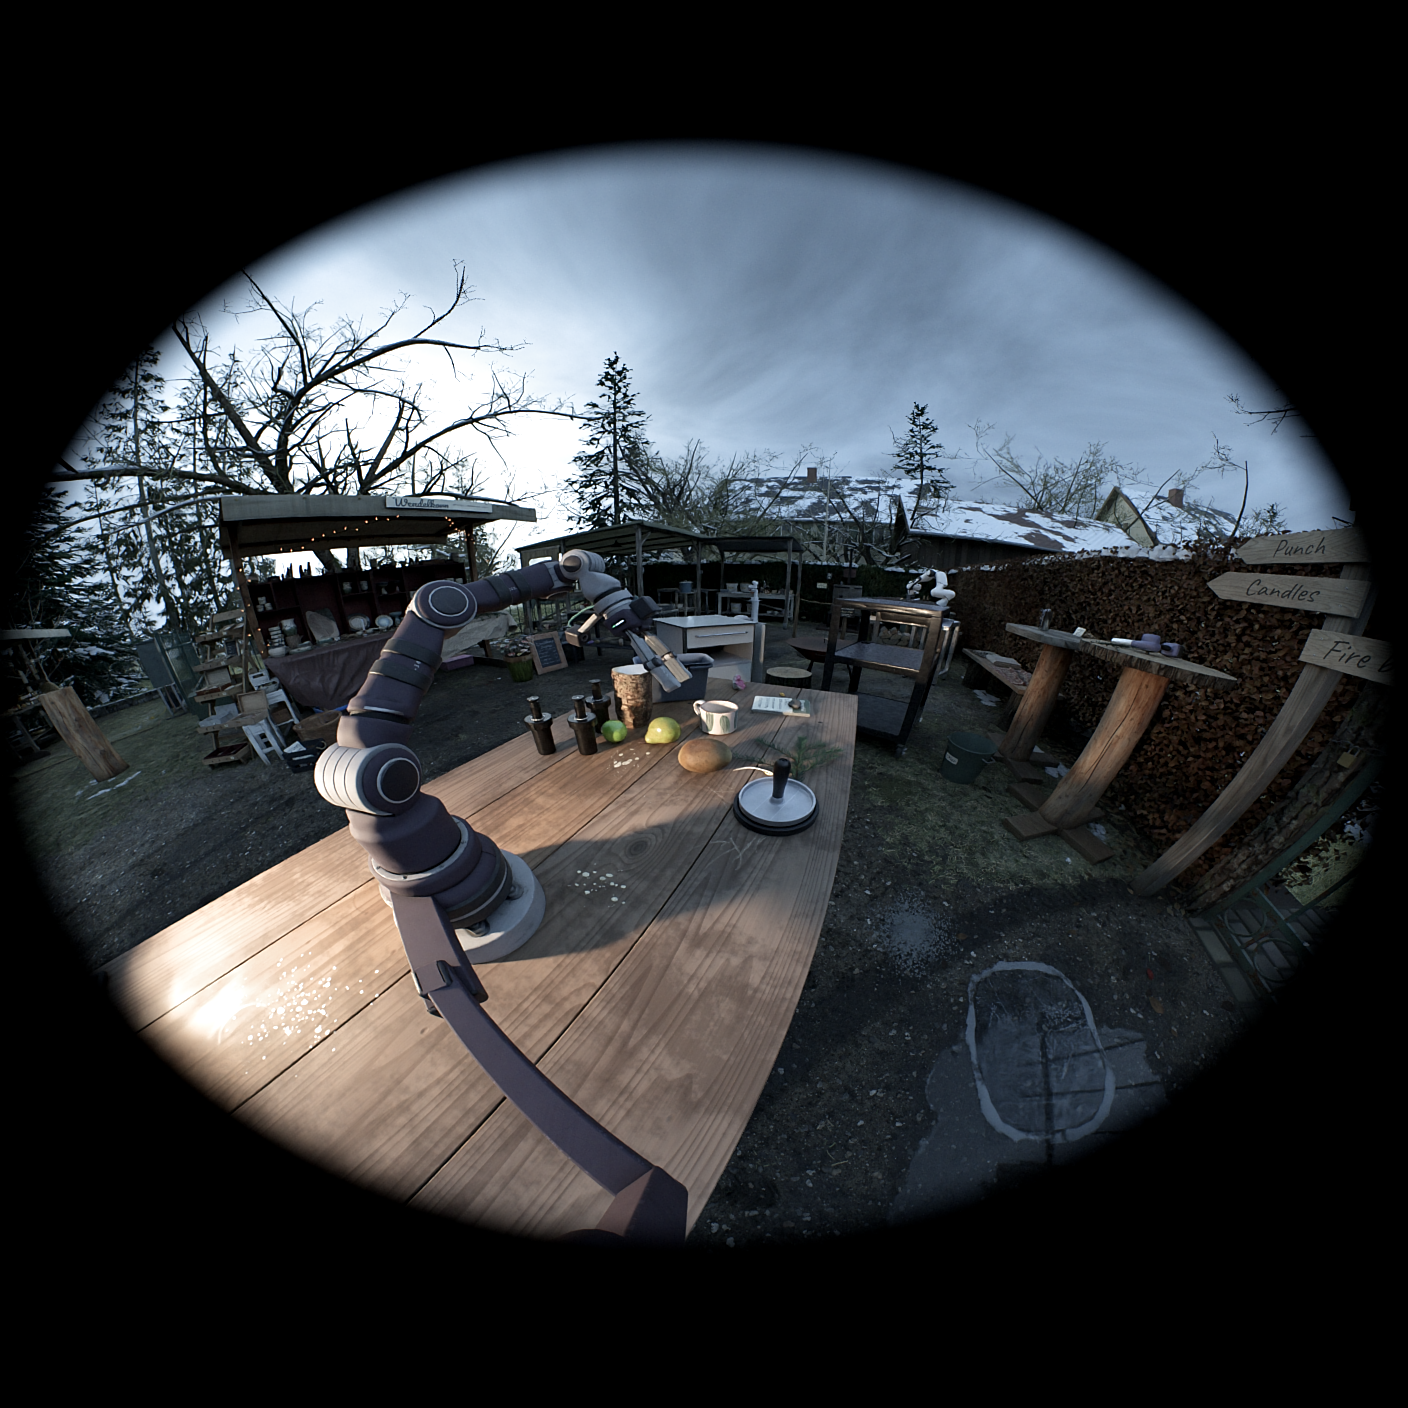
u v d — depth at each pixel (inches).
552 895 13.81
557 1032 7.29
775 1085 15.81
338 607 96.20
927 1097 11.98
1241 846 15.97
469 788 21.85
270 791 50.88
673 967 10.46
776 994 9.11
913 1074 14.62
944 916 33.07
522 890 12.22
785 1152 9.25
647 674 30.35
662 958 10.87
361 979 7.44
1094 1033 11.91
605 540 228.20
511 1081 3.33
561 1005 8.42
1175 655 28.20
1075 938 23.96
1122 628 53.10
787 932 12.00
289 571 74.05
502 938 9.93
